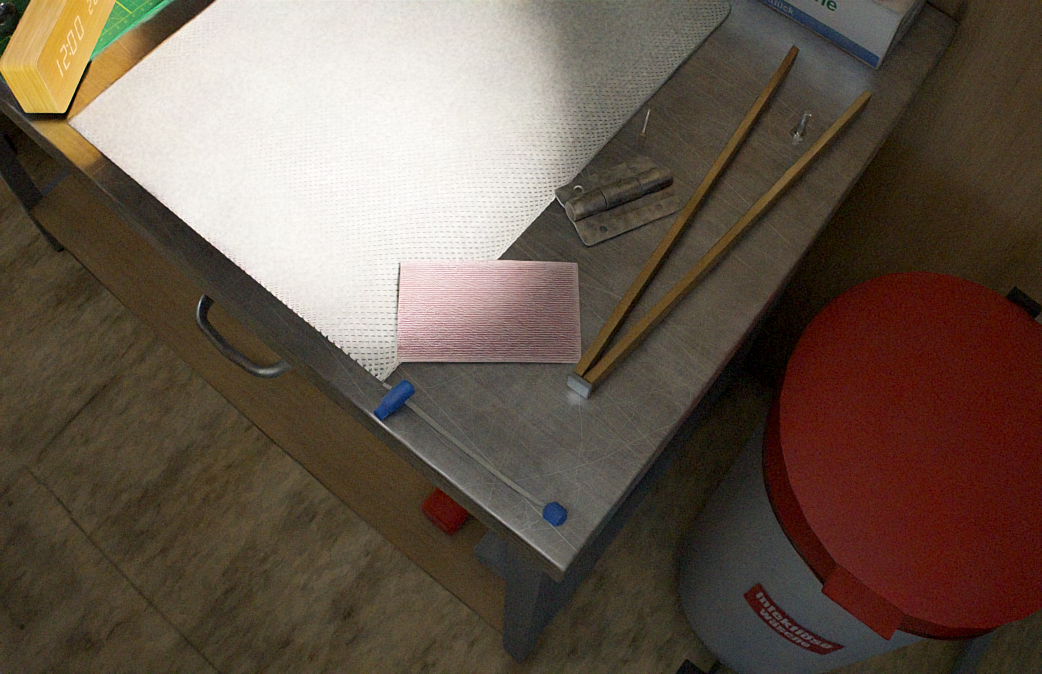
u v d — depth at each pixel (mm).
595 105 752
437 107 748
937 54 804
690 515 1505
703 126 749
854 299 898
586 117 745
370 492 1345
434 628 1414
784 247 698
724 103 761
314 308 661
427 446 620
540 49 777
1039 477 803
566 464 616
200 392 1581
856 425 825
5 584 1411
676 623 1425
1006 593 761
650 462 630
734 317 669
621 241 696
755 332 1374
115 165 720
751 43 795
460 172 717
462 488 607
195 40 779
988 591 760
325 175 717
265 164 720
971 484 798
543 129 737
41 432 1536
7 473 1499
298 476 1518
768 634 1101
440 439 622
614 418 632
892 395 838
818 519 798
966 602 760
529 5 803
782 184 698
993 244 1014
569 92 757
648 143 739
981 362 856
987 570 764
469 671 1385
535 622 1079
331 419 1395
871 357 856
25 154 1814
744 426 1578
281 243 684
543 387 641
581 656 1400
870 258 1189
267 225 689
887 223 1118
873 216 1127
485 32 789
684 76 774
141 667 1365
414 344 647
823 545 794
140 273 1502
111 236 1534
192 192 705
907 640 916
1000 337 870
